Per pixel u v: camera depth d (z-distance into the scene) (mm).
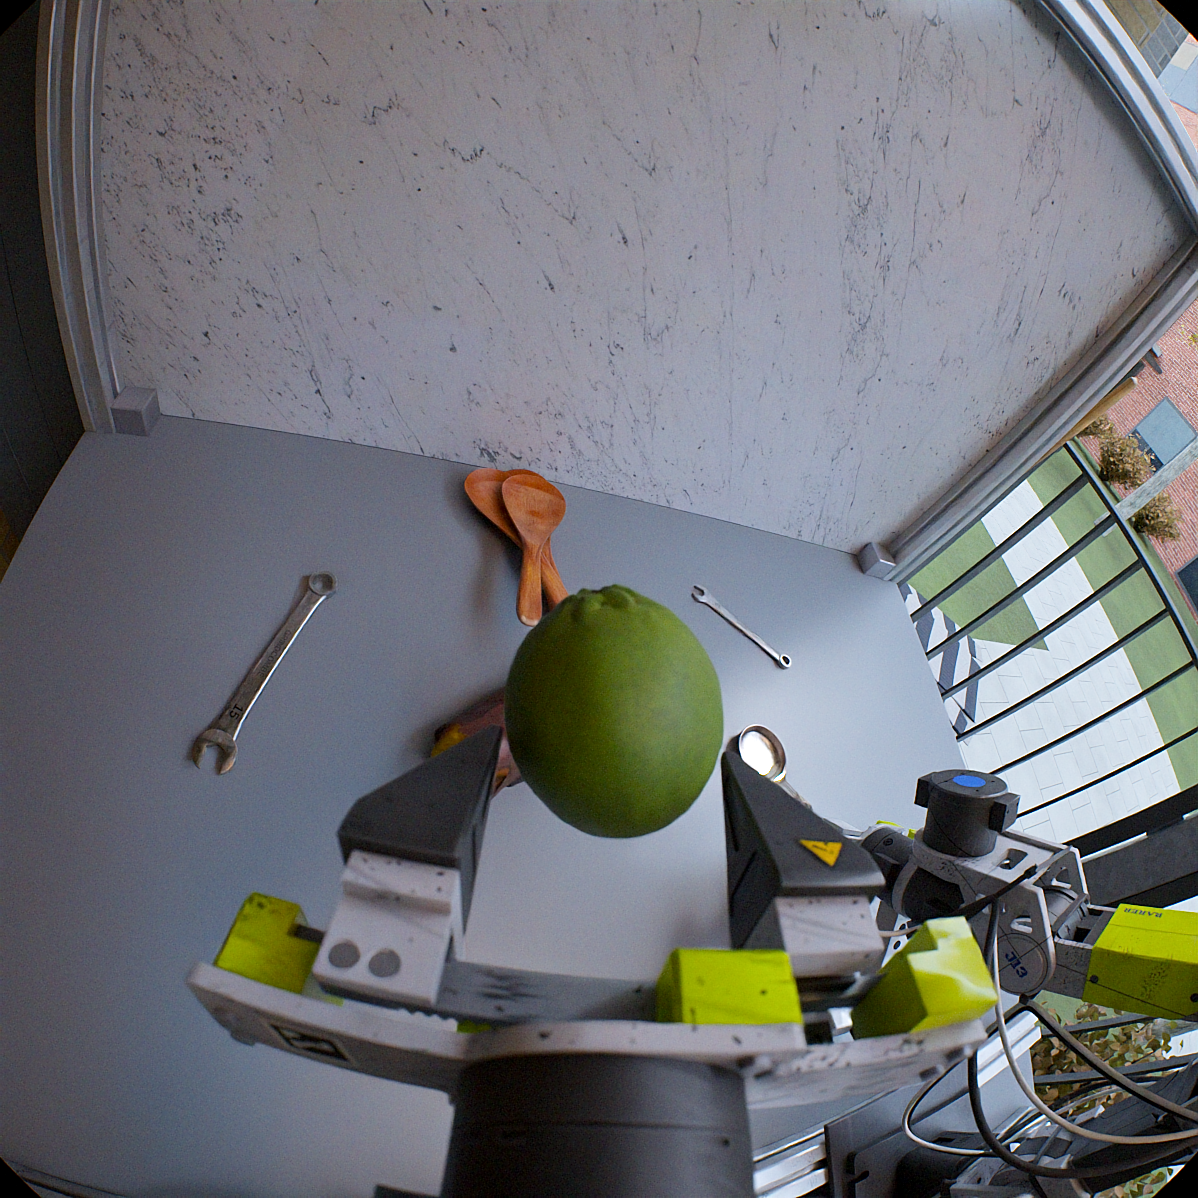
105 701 322
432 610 482
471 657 472
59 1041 184
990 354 505
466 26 252
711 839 460
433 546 520
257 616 412
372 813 109
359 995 83
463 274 417
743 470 643
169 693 349
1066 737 819
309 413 510
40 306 406
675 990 81
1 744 263
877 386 545
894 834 389
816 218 391
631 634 138
